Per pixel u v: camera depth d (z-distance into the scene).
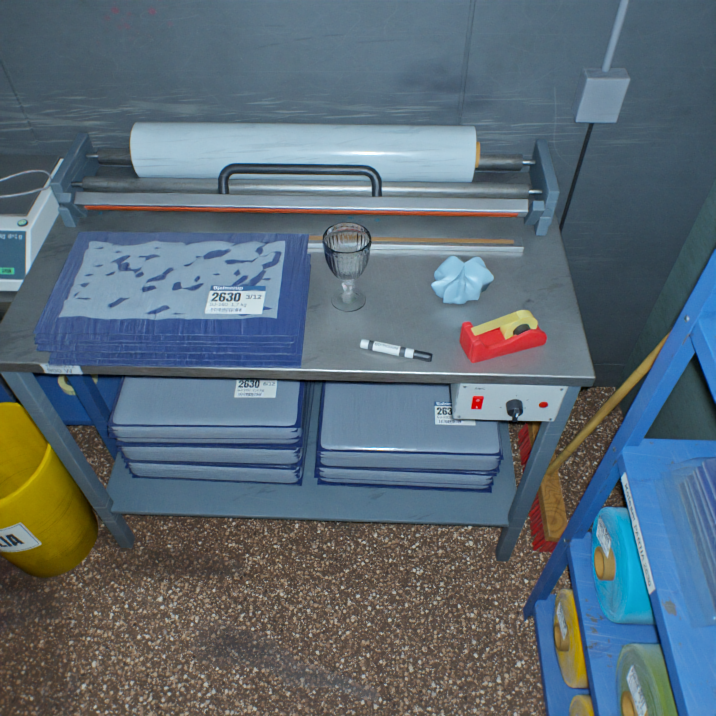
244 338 1.131
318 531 1.882
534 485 1.487
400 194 1.408
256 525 1.896
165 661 1.660
